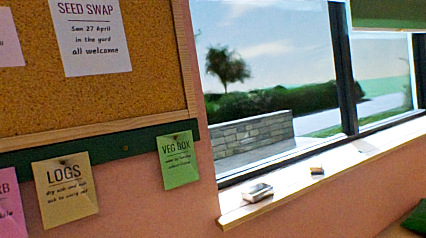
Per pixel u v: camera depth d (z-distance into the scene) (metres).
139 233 0.567
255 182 0.909
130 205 0.558
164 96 0.589
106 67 0.522
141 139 0.557
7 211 0.430
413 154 1.304
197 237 0.644
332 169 0.919
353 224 1.013
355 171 1.030
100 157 0.512
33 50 0.459
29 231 0.464
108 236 0.533
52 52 0.474
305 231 0.862
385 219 1.142
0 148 0.426
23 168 0.446
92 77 0.509
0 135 0.433
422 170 1.352
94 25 0.511
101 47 0.517
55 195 0.466
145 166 0.578
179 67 0.611
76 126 0.492
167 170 0.581
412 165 1.295
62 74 0.481
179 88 0.610
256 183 0.896
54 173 0.466
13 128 0.442
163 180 0.576
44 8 0.469
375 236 1.082
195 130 0.628
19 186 0.457
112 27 0.529
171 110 0.598
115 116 0.531
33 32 0.460
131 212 0.559
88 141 0.501
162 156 0.576
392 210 1.177
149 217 0.580
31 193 0.466
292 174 0.933
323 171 0.912
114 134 0.527
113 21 0.531
